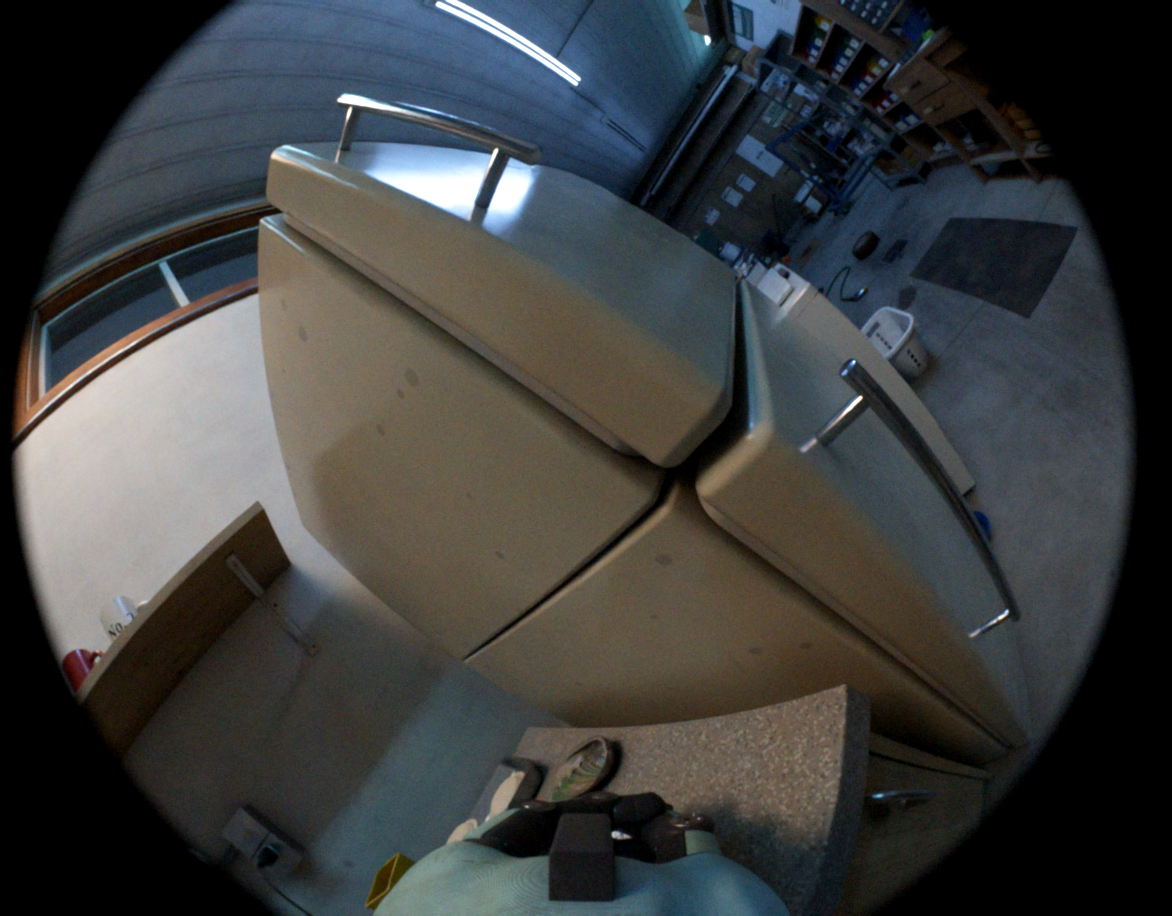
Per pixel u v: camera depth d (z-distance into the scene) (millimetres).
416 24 1161
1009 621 333
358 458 283
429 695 516
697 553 184
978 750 182
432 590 373
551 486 200
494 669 464
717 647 225
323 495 379
